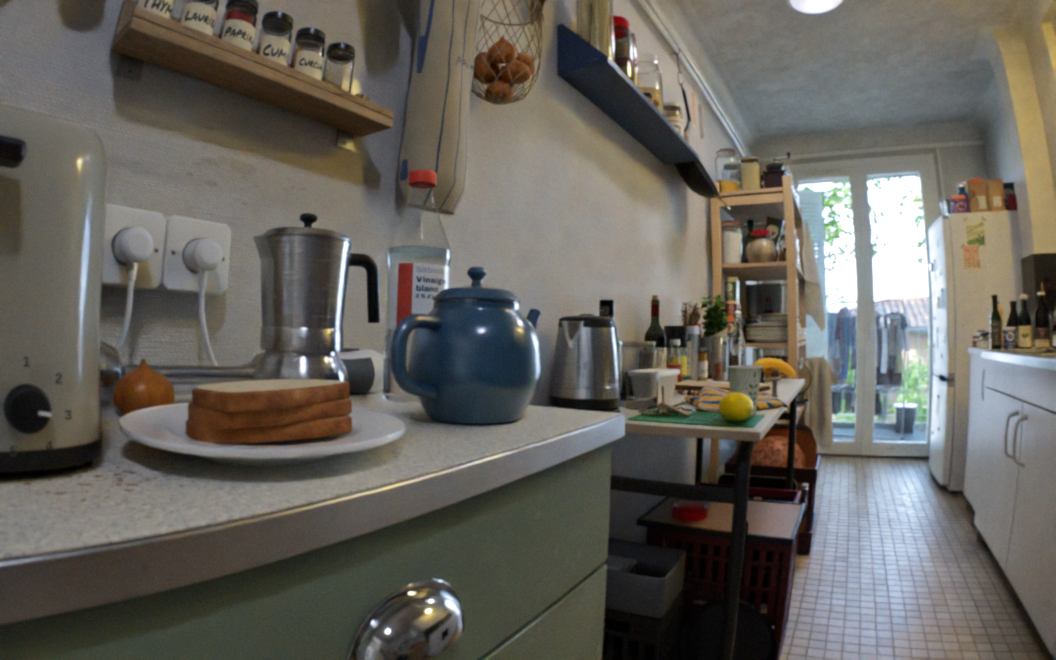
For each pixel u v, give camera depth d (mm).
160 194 558
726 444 3067
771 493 1838
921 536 2002
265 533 220
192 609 193
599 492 546
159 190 557
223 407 286
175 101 570
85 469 238
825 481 3087
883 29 2365
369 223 845
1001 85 2246
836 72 2907
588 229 1518
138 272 505
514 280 1193
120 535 167
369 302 562
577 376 1180
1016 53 2100
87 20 465
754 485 2143
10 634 126
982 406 2062
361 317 825
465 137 921
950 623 1262
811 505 2021
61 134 226
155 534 178
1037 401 1280
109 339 502
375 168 858
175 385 567
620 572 1193
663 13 2268
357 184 825
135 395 385
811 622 1454
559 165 1388
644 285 1886
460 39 893
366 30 838
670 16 2402
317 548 244
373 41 852
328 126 776
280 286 474
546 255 1314
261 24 669
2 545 132
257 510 221
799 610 1547
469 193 1068
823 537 2174
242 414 296
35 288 210
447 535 344
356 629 271
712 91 3023
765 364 1973
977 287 2533
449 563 343
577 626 499
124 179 519
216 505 220
